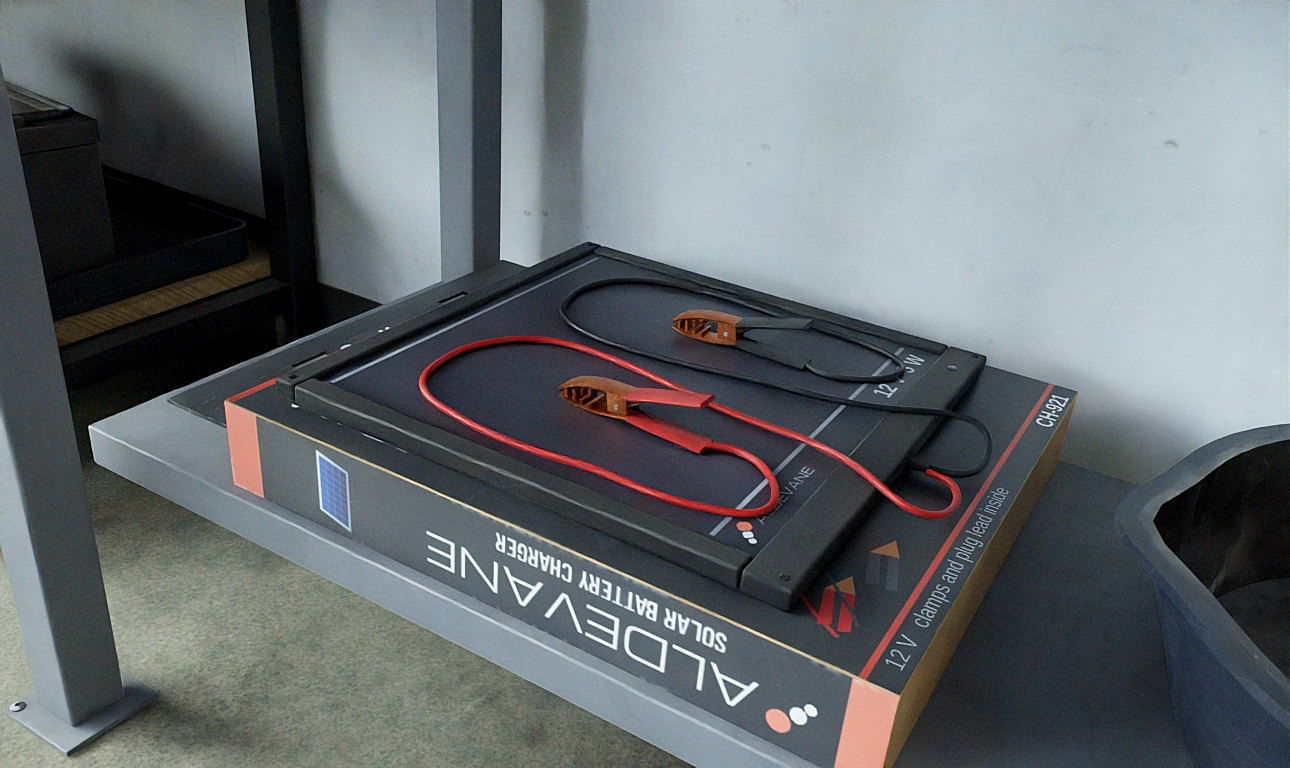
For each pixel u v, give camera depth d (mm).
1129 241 771
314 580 918
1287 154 704
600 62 939
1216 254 746
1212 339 767
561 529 565
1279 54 687
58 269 1031
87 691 750
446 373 685
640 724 557
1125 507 556
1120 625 631
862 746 496
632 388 645
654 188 957
